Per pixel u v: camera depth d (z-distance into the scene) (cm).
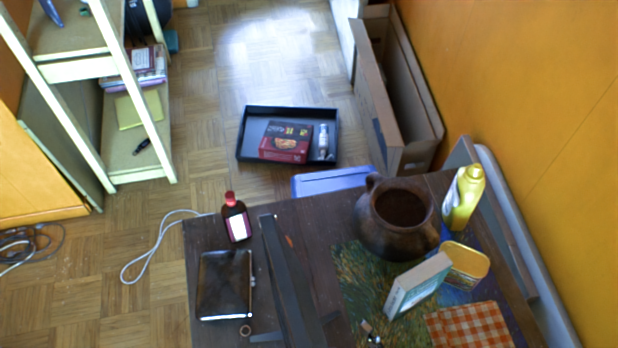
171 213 195.7
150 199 199.6
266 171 208.2
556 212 101.7
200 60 248.9
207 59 249.4
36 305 173.2
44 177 171.2
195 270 100.5
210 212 196.1
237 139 211.0
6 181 168.7
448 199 104.4
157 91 217.2
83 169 184.5
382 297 97.2
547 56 98.3
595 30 83.6
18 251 184.8
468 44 134.0
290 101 232.3
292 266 57.9
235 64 247.3
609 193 85.0
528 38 104.3
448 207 103.8
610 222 85.6
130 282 178.0
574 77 90.6
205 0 278.6
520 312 95.6
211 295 93.9
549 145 101.3
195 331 93.1
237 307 93.0
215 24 265.9
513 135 115.6
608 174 84.7
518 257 113.2
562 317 101.4
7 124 146.9
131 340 166.2
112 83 215.0
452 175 114.9
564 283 101.9
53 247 186.6
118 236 189.5
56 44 143.6
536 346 91.8
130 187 203.0
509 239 115.9
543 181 105.2
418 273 81.3
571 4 89.0
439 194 111.7
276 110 225.8
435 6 154.7
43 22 149.5
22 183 171.4
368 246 95.0
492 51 120.9
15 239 188.2
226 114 227.3
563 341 101.2
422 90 172.8
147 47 224.6
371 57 186.5
